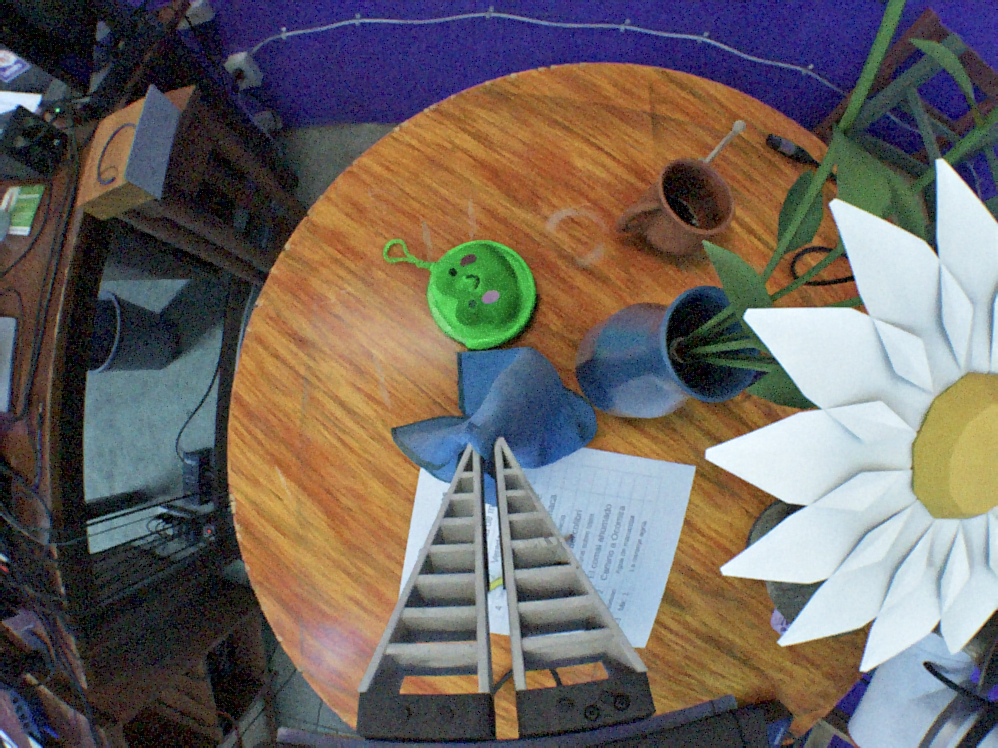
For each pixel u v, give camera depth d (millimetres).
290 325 391
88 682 356
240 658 987
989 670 98
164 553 1089
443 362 390
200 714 681
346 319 392
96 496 1095
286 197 796
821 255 403
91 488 1096
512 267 370
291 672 1072
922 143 712
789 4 511
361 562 377
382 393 388
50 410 382
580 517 381
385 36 798
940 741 137
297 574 375
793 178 409
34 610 340
